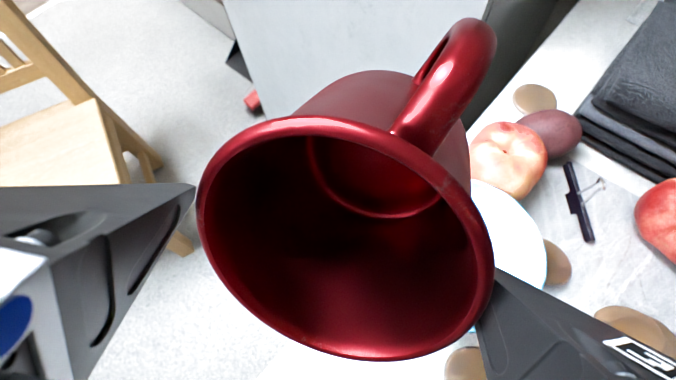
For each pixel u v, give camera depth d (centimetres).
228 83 171.1
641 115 36.8
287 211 15.8
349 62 72.9
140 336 125.0
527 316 8.9
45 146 103.0
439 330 10.9
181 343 123.3
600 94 39.7
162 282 132.6
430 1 49.5
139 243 8.2
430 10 50.6
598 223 40.8
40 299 5.2
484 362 10.0
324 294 14.4
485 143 37.8
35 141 104.0
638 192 42.1
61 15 198.4
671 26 40.0
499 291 10.2
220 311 127.1
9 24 87.9
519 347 8.9
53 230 6.6
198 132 160.1
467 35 8.4
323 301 14.1
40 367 5.7
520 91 48.4
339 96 11.3
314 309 13.8
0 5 84.6
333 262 15.8
